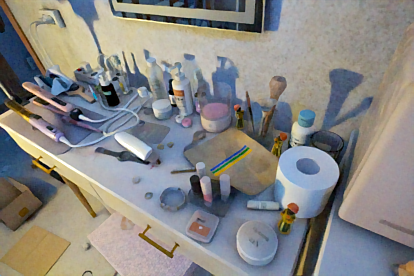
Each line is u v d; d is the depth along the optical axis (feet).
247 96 1.844
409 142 0.853
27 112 2.526
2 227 4.477
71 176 2.427
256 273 1.352
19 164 5.725
